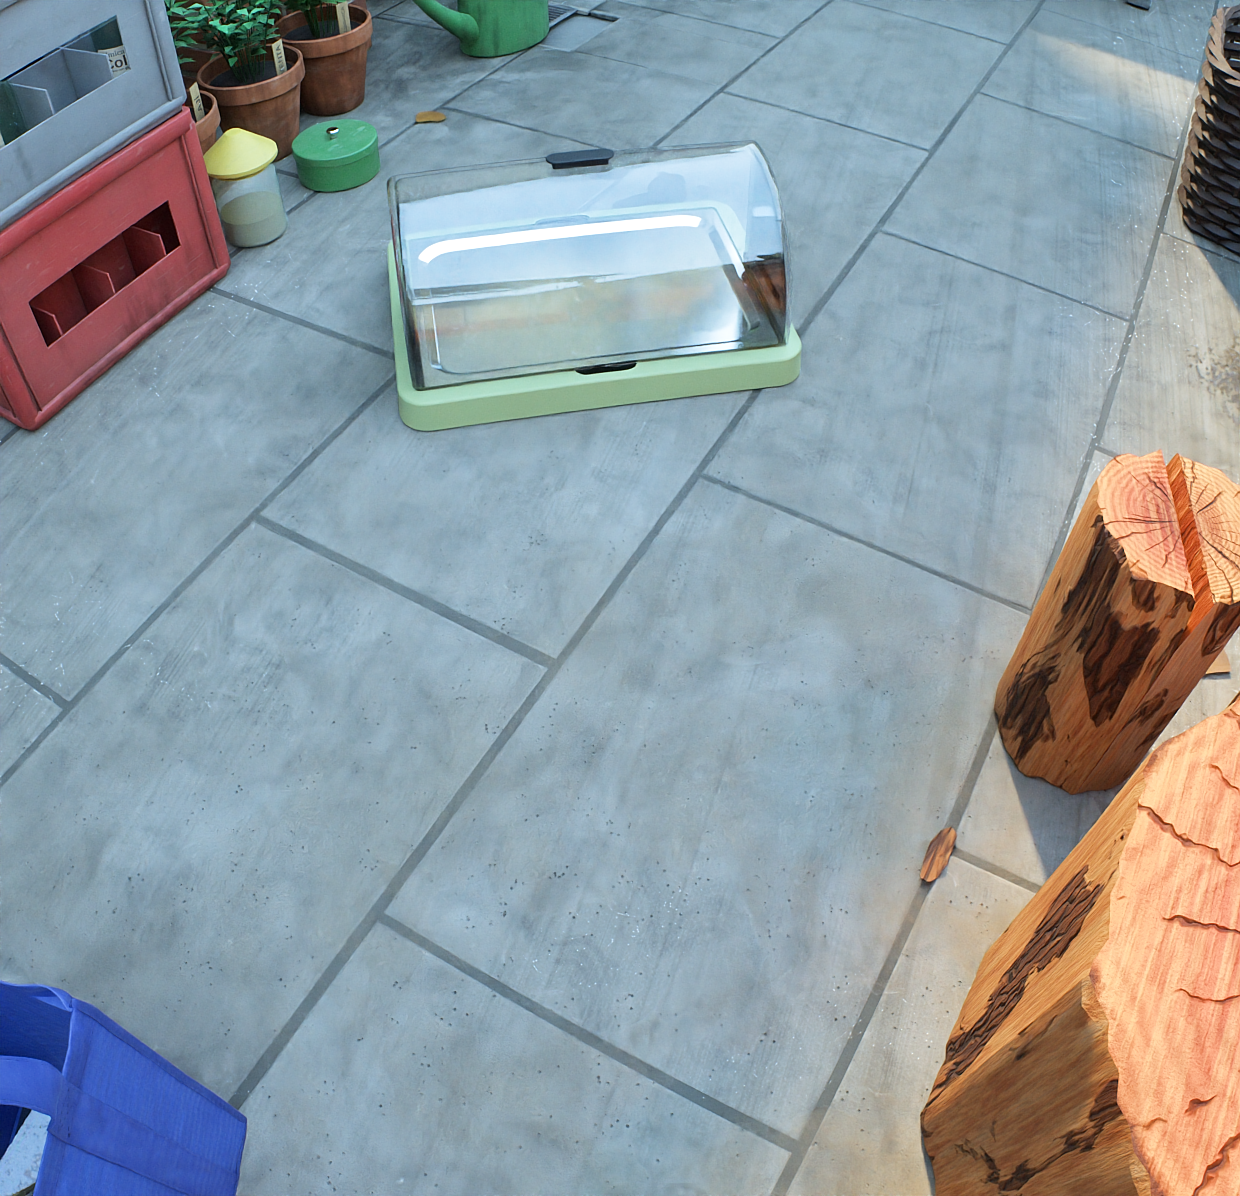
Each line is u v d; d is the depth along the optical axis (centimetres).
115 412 130.5
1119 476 81.2
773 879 92.2
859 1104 79.6
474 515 118.9
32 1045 66.6
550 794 97.5
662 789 97.8
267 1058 81.7
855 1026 83.9
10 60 101.2
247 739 100.7
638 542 116.5
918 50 200.3
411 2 214.6
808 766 99.2
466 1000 85.3
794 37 201.7
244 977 86.0
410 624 109.5
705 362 128.4
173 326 141.5
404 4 213.9
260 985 85.6
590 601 111.5
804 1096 80.2
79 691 104.0
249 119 160.5
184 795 96.8
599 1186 75.8
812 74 190.4
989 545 116.3
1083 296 146.7
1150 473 81.5
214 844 93.7
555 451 125.1
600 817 96.1
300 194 162.6
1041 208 161.9
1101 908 53.9
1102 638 80.9
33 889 90.0
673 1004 85.3
